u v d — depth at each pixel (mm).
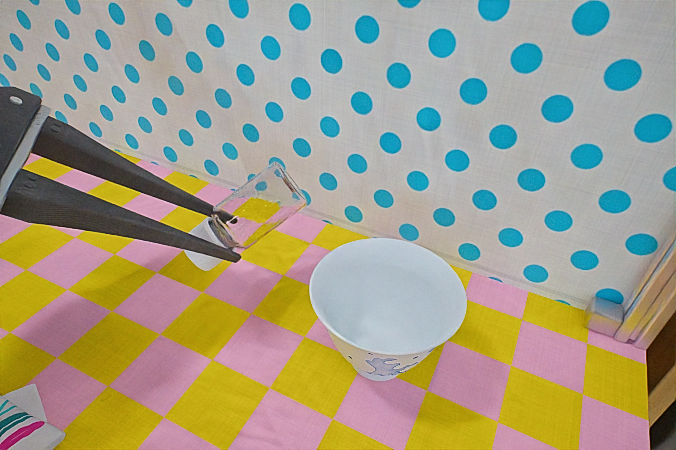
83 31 416
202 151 435
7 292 338
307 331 320
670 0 226
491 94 287
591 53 252
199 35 362
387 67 308
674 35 233
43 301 333
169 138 446
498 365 305
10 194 221
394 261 300
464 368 302
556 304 349
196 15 353
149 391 282
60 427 263
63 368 292
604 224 302
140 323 321
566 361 310
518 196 318
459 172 327
